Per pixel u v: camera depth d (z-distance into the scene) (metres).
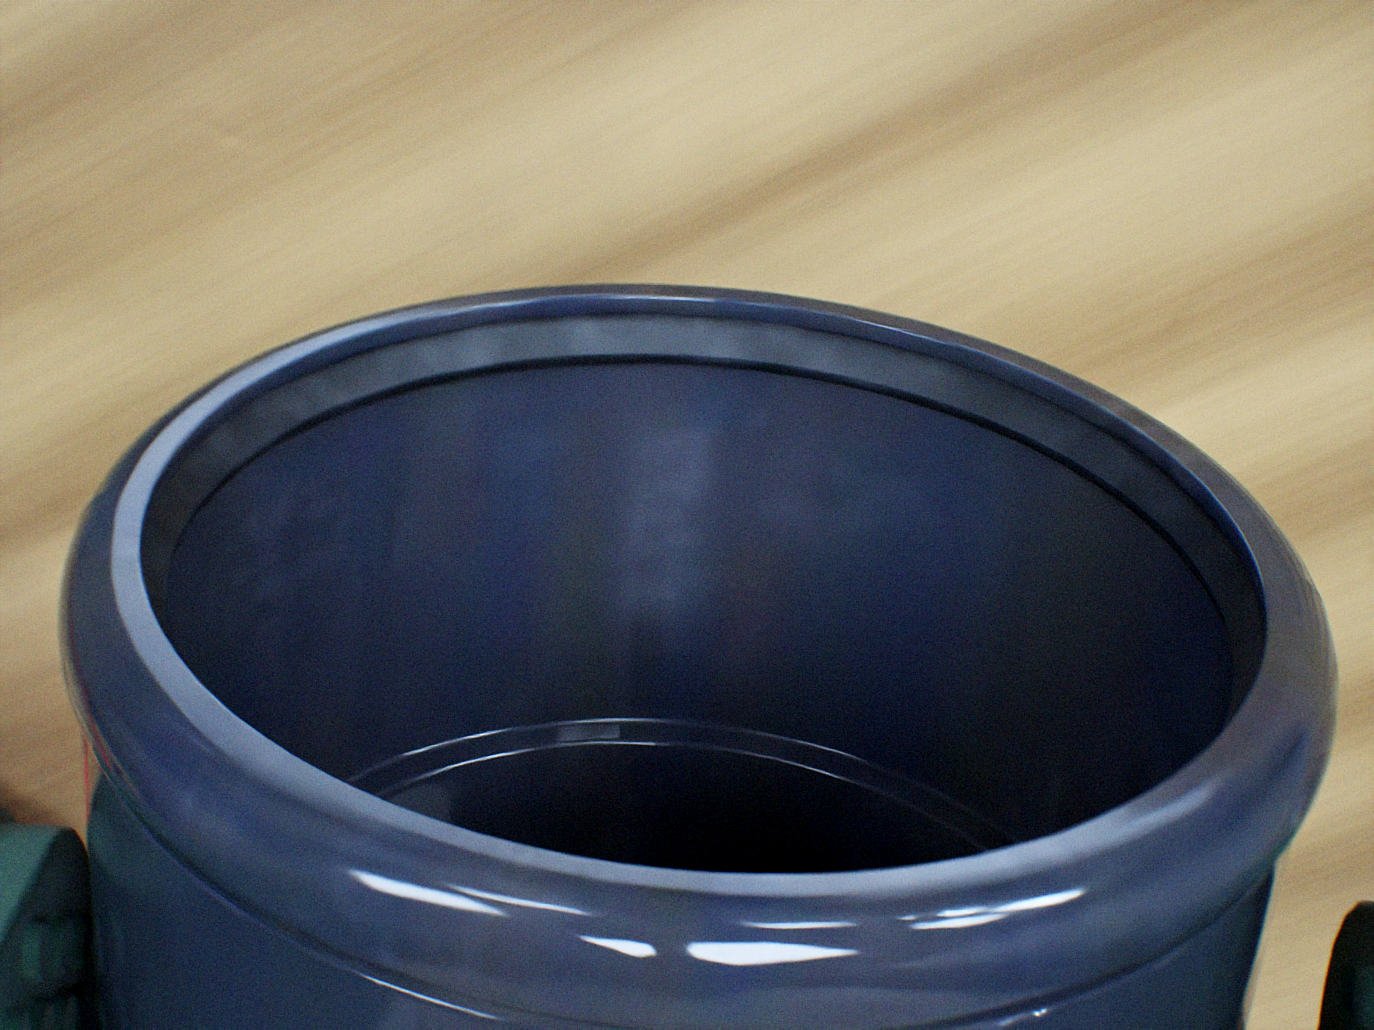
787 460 0.143
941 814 0.146
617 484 0.144
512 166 0.213
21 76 0.210
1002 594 0.140
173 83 0.209
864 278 0.217
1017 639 0.140
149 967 0.109
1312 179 0.210
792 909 0.094
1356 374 0.221
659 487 0.145
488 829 0.151
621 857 0.155
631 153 0.211
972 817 0.146
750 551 0.147
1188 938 0.102
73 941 0.125
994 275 0.217
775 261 0.217
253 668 0.134
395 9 0.205
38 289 0.221
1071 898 0.096
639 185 0.213
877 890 0.095
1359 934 0.126
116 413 0.228
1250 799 0.103
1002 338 0.220
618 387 0.141
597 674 0.151
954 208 0.213
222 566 0.128
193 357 0.224
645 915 0.093
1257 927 0.110
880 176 0.212
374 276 0.219
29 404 0.228
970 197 0.213
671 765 0.152
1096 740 0.136
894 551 0.143
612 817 0.153
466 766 0.148
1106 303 0.218
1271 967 0.261
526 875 0.094
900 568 0.144
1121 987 0.101
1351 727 0.243
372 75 0.208
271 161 0.213
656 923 0.093
